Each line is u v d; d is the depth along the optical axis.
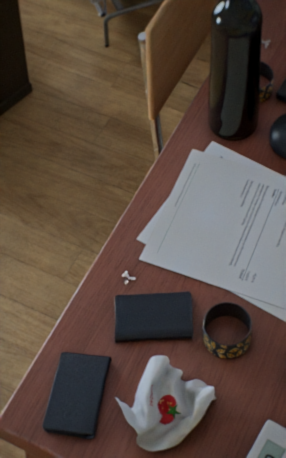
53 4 3.042
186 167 1.571
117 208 2.548
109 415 1.318
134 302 1.412
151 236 1.492
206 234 1.490
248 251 1.467
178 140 1.610
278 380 1.339
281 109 1.643
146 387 1.276
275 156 1.581
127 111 2.754
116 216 2.532
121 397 1.333
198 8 1.779
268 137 1.606
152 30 1.619
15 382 2.254
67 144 2.689
